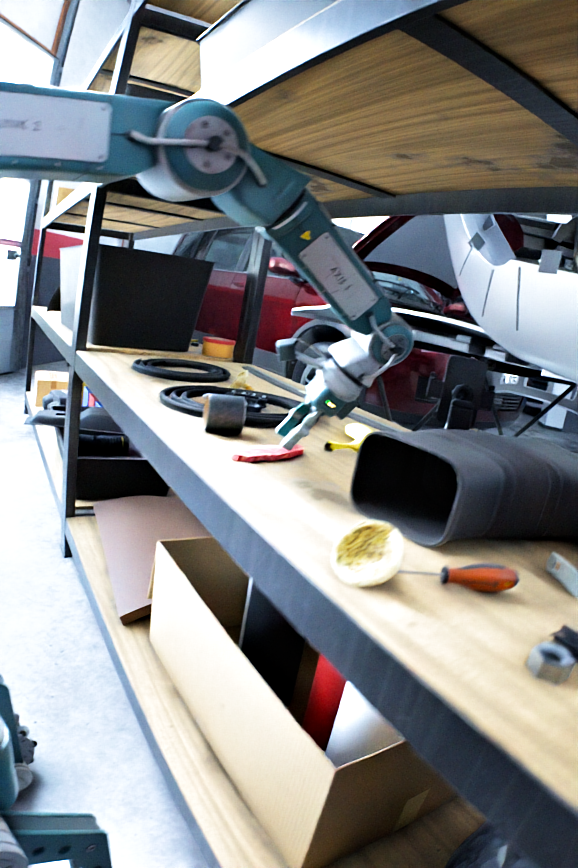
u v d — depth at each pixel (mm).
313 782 619
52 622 1357
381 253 3791
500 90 526
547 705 326
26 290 4271
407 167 953
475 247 1098
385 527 471
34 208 4085
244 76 597
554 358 981
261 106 752
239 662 784
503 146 720
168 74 1812
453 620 426
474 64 480
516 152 730
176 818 861
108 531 1500
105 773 926
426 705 343
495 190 956
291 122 810
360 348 723
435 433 667
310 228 576
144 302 1707
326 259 607
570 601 486
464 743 312
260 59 562
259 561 545
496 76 494
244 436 887
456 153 807
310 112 749
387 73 563
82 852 525
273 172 526
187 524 1604
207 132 452
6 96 354
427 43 459
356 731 718
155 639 1120
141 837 803
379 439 634
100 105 402
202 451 766
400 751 648
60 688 1127
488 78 504
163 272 1696
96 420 2070
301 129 840
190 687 956
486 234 1308
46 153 392
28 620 1339
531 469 591
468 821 783
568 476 607
